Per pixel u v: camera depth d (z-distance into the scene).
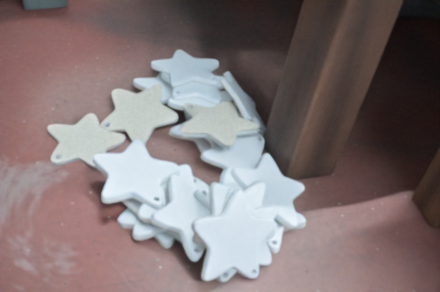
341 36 0.473
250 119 0.599
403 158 0.652
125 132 0.602
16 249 0.473
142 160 0.530
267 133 0.607
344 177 0.611
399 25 0.897
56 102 0.618
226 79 0.609
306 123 0.536
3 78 0.632
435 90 0.774
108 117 0.601
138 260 0.489
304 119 0.535
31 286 0.450
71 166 0.554
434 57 0.843
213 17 0.805
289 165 0.573
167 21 0.776
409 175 0.632
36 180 0.533
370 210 0.582
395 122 0.700
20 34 0.699
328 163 0.592
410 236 0.564
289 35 0.805
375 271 0.524
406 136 0.684
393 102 0.732
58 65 0.666
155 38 0.741
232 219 0.476
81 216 0.512
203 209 0.507
